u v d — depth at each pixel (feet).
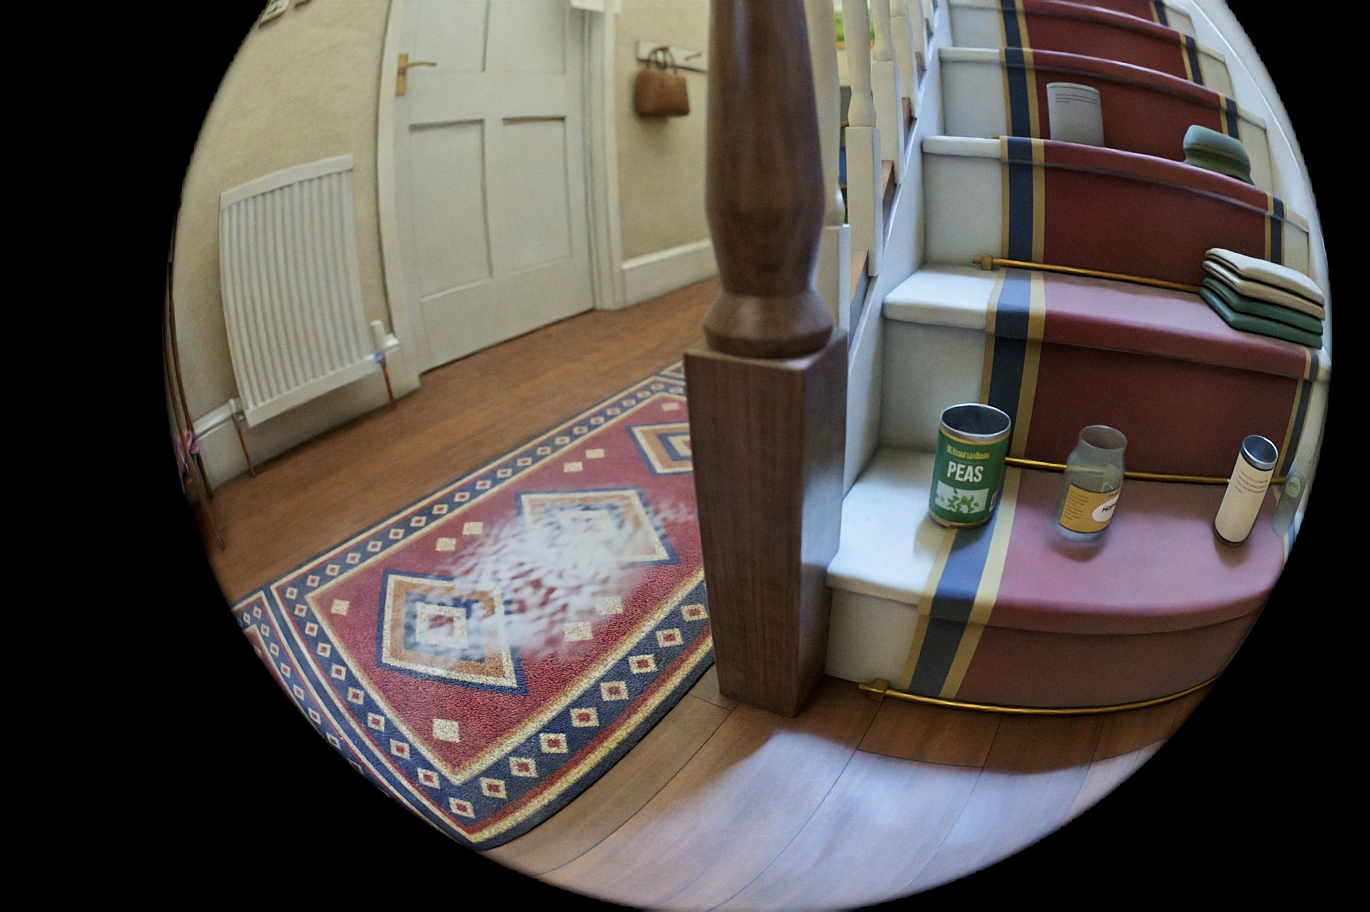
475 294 5.809
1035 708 1.364
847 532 1.756
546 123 6.381
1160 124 2.394
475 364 5.531
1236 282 1.396
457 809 0.877
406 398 4.600
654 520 2.910
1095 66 2.471
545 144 6.441
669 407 4.370
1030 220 2.422
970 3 3.366
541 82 6.096
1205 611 0.920
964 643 1.470
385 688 1.415
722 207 1.213
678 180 8.428
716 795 1.255
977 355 2.023
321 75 3.137
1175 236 2.012
